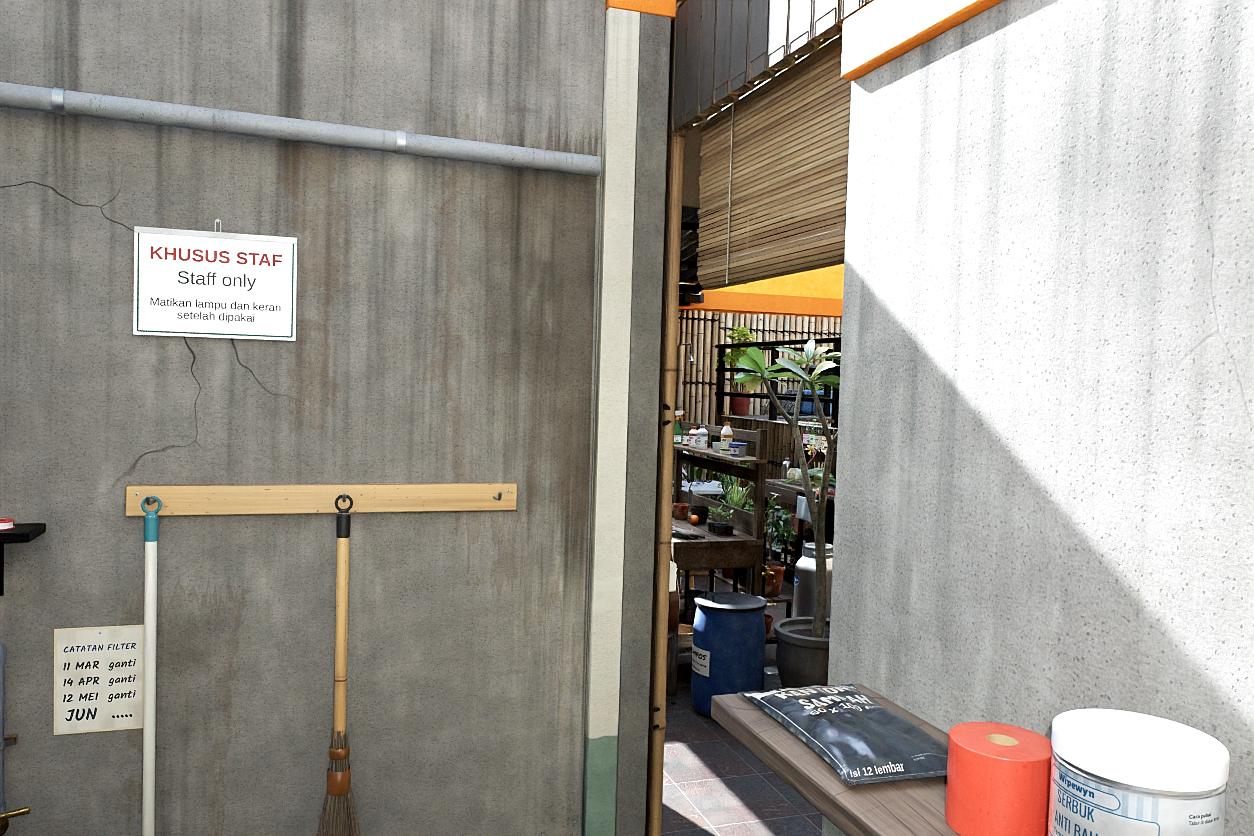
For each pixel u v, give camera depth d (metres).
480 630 2.092
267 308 1.912
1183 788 0.564
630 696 2.191
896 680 1.027
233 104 1.882
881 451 1.062
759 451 5.232
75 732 1.845
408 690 2.048
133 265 1.840
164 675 1.893
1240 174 0.653
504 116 2.053
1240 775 0.646
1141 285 0.730
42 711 1.828
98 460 1.837
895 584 1.032
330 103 1.939
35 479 1.805
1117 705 0.746
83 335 1.818
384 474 2.010
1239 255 0.653
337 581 1.928
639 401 2.162
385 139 1.918
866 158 1.100
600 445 2.138
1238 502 0.651
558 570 2.142
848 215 1.135
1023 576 0.847
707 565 5.175
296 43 1.913
